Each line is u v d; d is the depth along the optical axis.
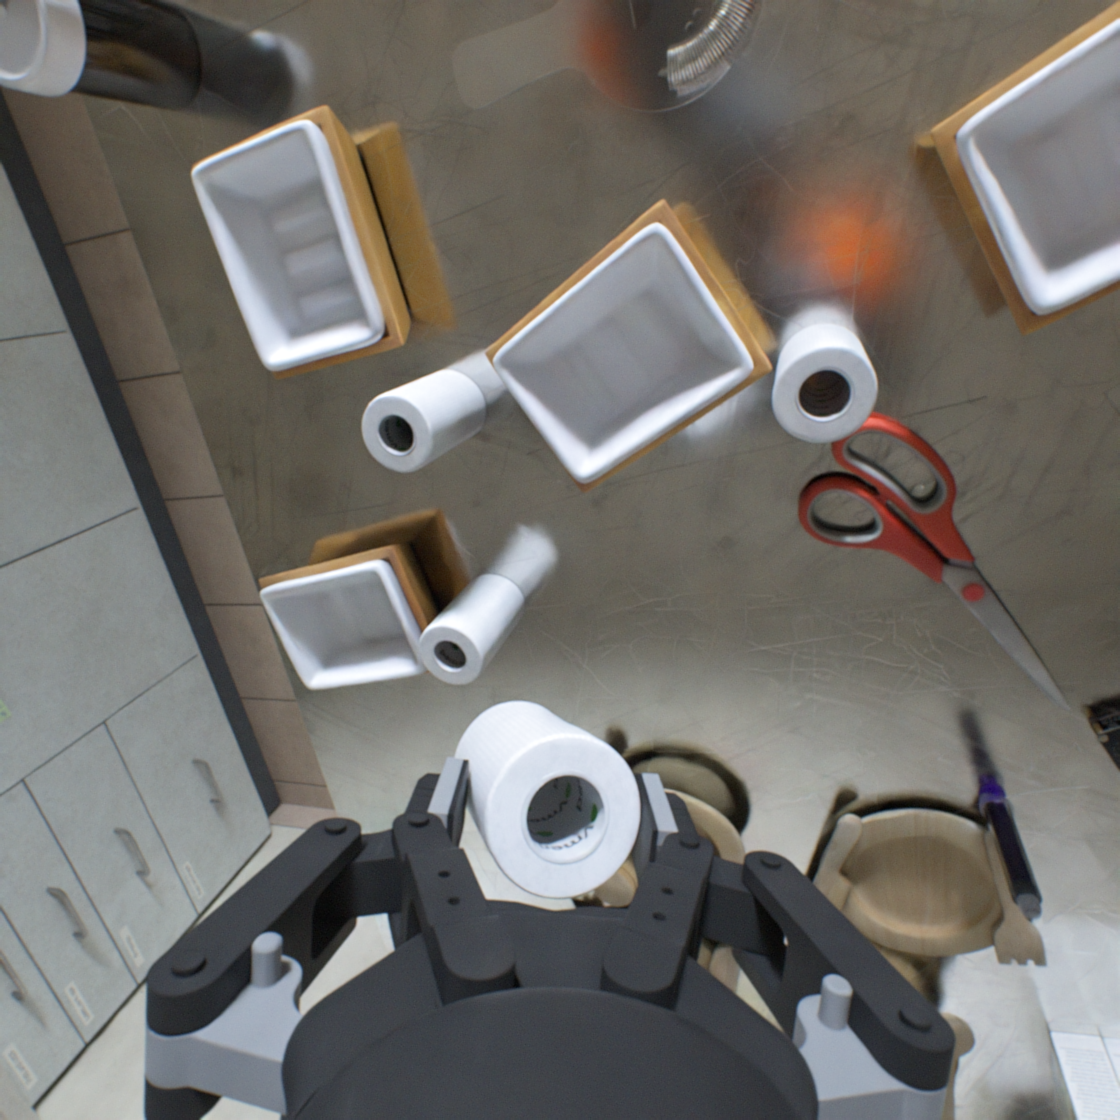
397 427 0.410
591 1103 0.070
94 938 1.538
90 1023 1.528
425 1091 0.074
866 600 0.425
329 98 0.397
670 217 0.338
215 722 1.862
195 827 1.794
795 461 0.403
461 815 0.201
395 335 0.405
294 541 0.540
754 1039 0.114
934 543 0.389
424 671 0.489
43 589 1.449
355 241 0.384
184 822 1.763
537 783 0.189
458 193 0.398
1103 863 0.449
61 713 1.479
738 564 0.440
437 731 0.578
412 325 0.439
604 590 0.476
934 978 0.530
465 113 0.379
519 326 0.382
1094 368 0.342
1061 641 0.400
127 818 1.617
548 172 0.379
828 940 0.139
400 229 0.416
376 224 0.406
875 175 0.336
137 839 1.639
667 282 0.360
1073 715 0.416
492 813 0.186
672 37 0.337
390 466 0.398
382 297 0.398
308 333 0.430
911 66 0.316
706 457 0.418
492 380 0.438
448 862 0.146
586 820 0.205
